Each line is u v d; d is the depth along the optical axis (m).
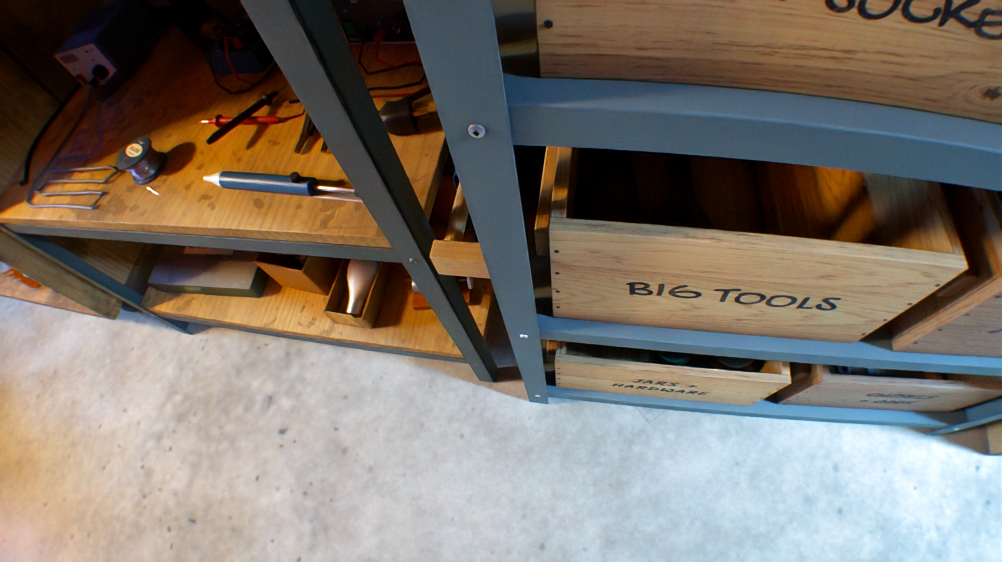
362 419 0.831
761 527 0.660
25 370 0.983
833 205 0.458
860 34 0.155
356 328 0.754
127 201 0.479
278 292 0.808
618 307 0.425
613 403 0.734
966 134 0.169
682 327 0.445
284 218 0.428
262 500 0.776
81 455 0.853
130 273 0.892
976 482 0.622
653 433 0.757
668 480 0.718
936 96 0.168
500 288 0.383
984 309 0.302
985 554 0.566
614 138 0.212
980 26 0.134
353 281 0.737
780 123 0.184
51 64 0.654
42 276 0.693
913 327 0.378
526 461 0.762
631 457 0.743
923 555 0.590
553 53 0.197
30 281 0.892
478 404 0.819
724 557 0.649
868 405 0.625
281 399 0.867
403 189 0.349
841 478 0.673
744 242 0.300
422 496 0.754
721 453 0.725
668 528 0.682
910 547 0.600
